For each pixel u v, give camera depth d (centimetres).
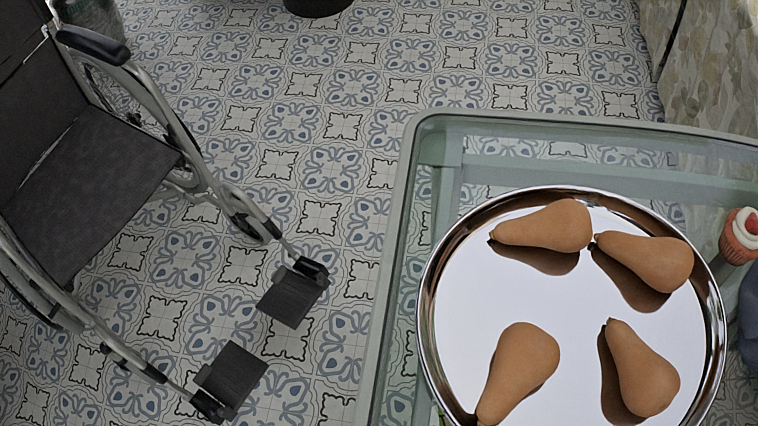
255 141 181.4
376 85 192.5
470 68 193.8
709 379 52.3
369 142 177.5
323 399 131.3
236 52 208.9
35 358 140.5
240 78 200.1
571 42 198.1
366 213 161.5
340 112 186.2
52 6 178.6
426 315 59.5
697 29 138.4
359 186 167.4
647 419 51.9
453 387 55.7
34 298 106.7
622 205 64.8
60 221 109.6
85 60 126.1
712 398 49.6
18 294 106.9
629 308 59.0
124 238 162.8
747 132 106.6
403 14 214.4
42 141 124.8
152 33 221.8
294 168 173.5
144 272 155.4
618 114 176.5
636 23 203.0
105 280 154.7
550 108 180.0
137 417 130.9
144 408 132.3
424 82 191.6
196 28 220.4
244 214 140.8
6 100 107.7
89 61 124.8
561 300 60.3
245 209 127.4
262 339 141.2
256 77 199.7
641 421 51.9
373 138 178.3
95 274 156.1
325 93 192.1
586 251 63.5
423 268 61.3
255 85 197.2
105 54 95.3
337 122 183.7
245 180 172.1
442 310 60.6
